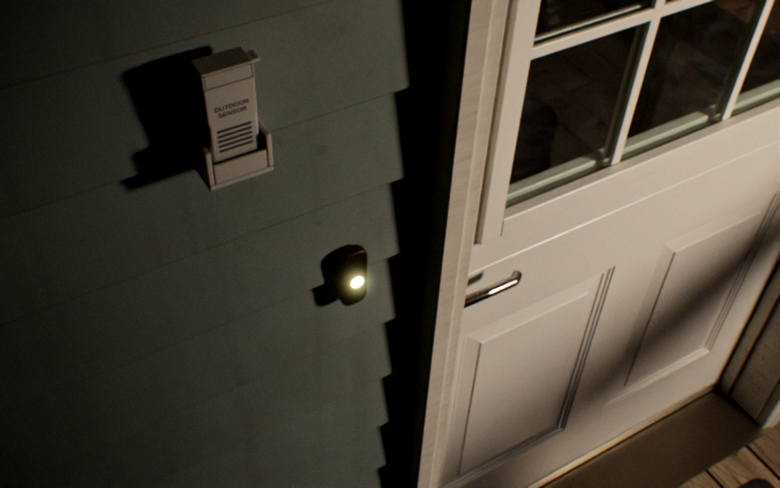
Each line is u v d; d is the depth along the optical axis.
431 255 1.023
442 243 0.990
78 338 0.842
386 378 1.197
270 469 1.176
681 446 2.235
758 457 2.230
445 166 0.918
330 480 1.286
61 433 0.914
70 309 0.818
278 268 0.928
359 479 1.346
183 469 1.065
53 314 0.811
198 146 0.734
